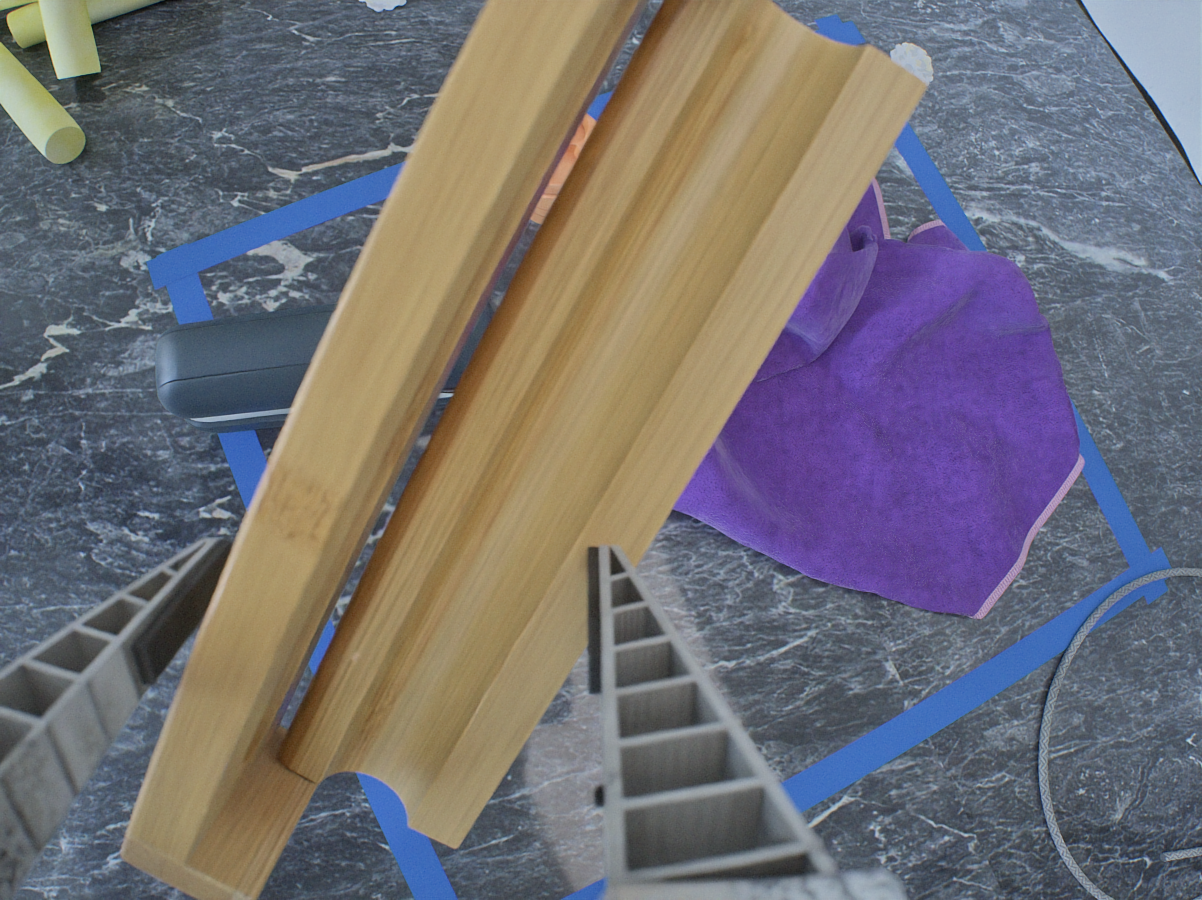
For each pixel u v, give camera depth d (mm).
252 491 353
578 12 83
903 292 391
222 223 381
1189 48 434
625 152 116
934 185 434
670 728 99
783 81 121
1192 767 374
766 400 390
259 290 376
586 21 84
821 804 350
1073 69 471
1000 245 431
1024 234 435
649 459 129
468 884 326
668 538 371
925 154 439
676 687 97
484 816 333
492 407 127
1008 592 384
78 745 89
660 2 442
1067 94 465
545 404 134
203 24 407
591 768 343
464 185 88
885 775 357
